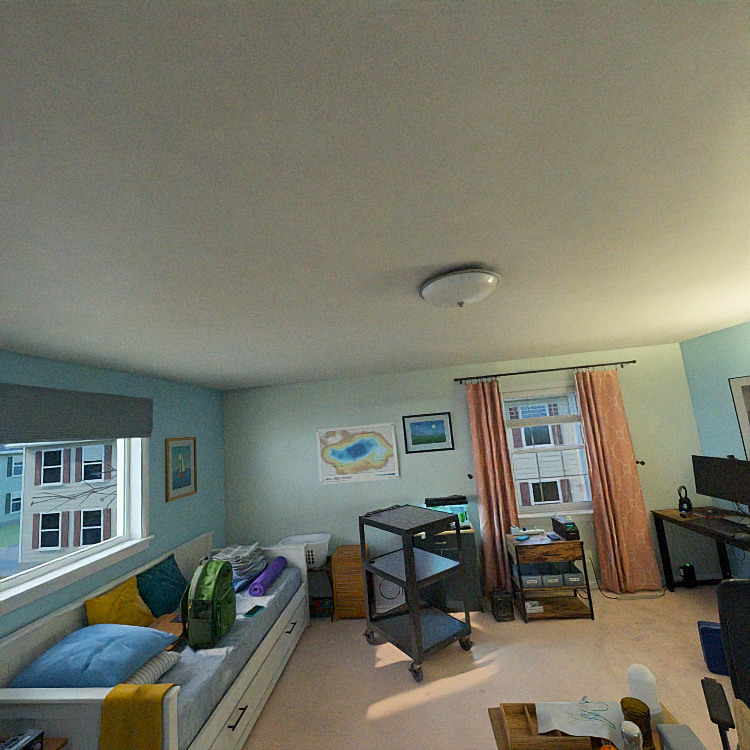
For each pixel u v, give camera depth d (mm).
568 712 1219
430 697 2369
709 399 3509
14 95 600
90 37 527
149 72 585
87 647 1777
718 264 1665
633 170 942
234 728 1931
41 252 1071
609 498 3621
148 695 1536
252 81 617
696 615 2986
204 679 1898
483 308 2020
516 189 980
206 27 529
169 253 1145
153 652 1885
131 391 2871
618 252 1440
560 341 3172
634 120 775
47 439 2132
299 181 874
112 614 2259
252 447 4154
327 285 1510
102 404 2529
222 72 597
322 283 1485
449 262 1396
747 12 571
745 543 2551
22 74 568
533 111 731
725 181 1024
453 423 3958
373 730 2147
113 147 724
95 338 1924
